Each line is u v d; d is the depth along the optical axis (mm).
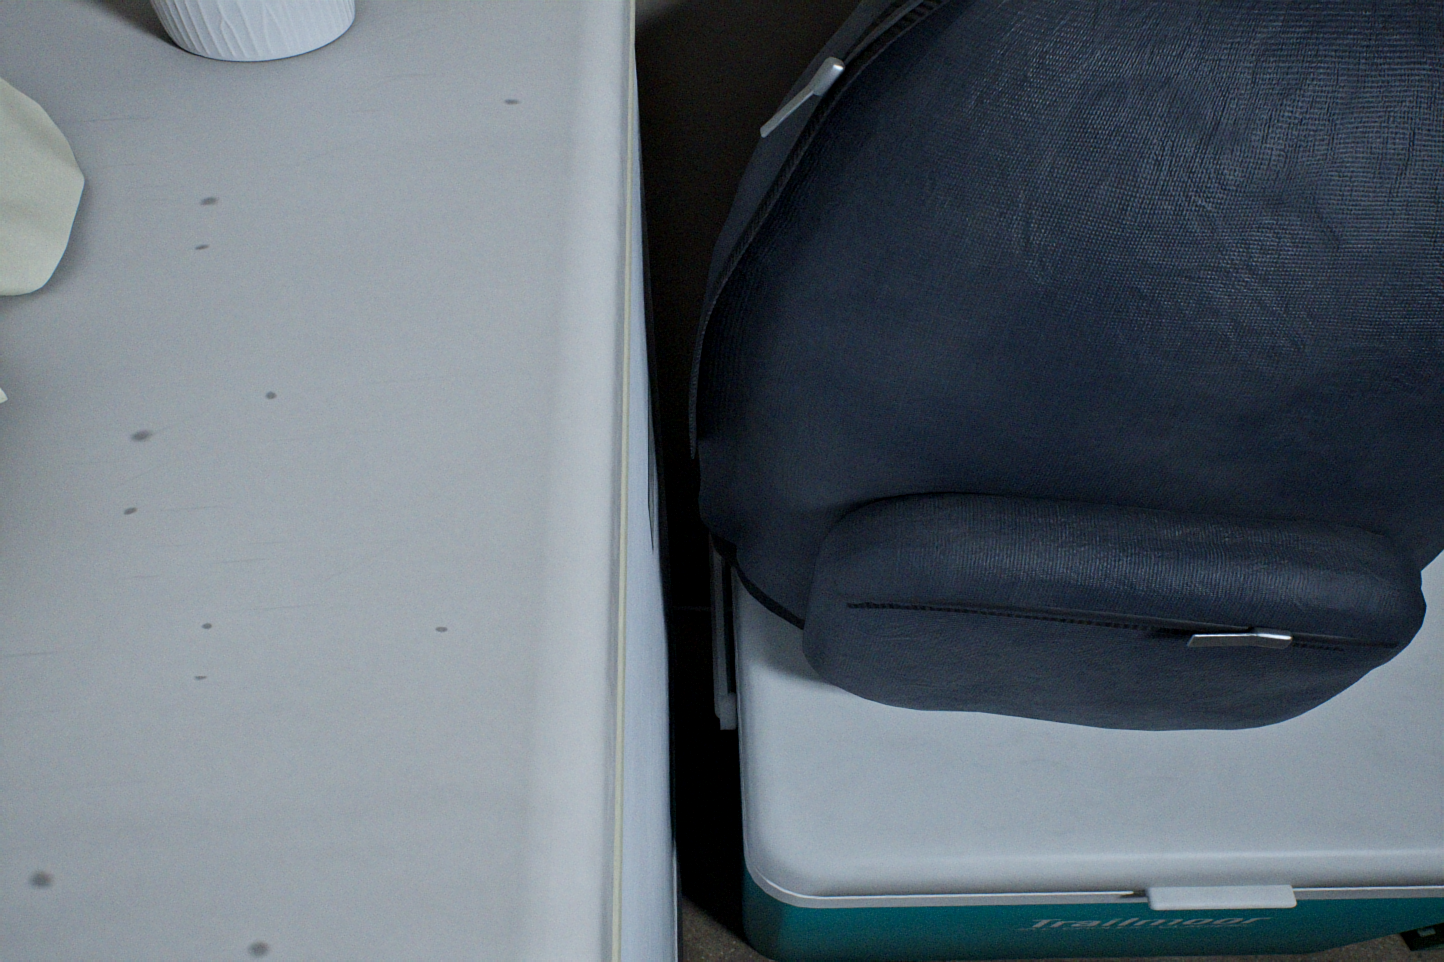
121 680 206
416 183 286
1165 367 414
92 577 218
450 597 216
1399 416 430
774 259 449
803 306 445
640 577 405
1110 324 405
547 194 283
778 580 593
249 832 189
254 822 190
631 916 305
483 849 187
